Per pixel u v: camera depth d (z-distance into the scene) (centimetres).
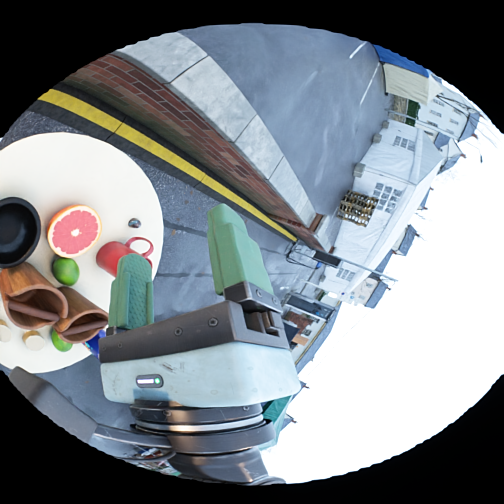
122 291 15.3
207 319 9.5
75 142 28.5
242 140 123.6
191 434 6.4
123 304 14.6
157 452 470.6
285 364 10.3
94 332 42.5
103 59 34.1
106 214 43.9
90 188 37.3
